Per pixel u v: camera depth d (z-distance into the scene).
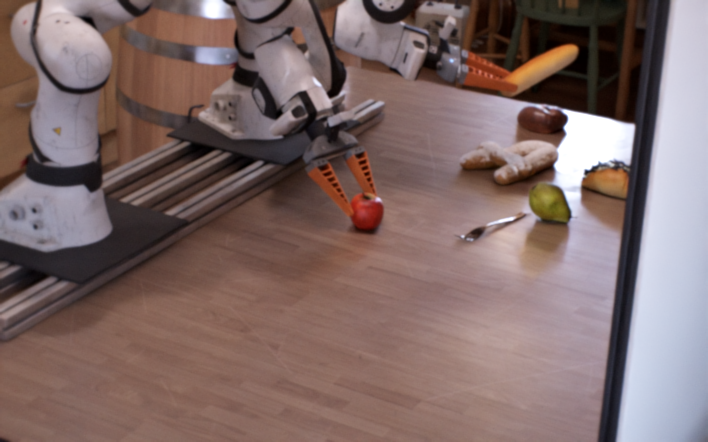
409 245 2.530
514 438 1.961
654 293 1.390
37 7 2.309
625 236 1.331
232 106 2.870
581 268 2.462
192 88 3.489
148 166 2.746
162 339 2.192
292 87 2.592
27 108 4.408
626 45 5.319
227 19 3.427
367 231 2.581
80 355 2.140
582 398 2.063
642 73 1.266
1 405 2.005
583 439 1.963
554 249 2.531
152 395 2.040
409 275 2.419
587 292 2.378
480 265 2.463
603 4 5.311
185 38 3.460
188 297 2.324
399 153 2.943
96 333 2.204
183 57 3.472
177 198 2.674
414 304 2.321
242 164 2.850
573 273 2.443
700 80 1.355
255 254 2.480
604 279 2.425
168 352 2.155
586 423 2.001
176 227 2.466
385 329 2.240
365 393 2.060
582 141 3.036
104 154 4.871
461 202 2.715
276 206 2.675
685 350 1.567
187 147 2.849
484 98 3.278
